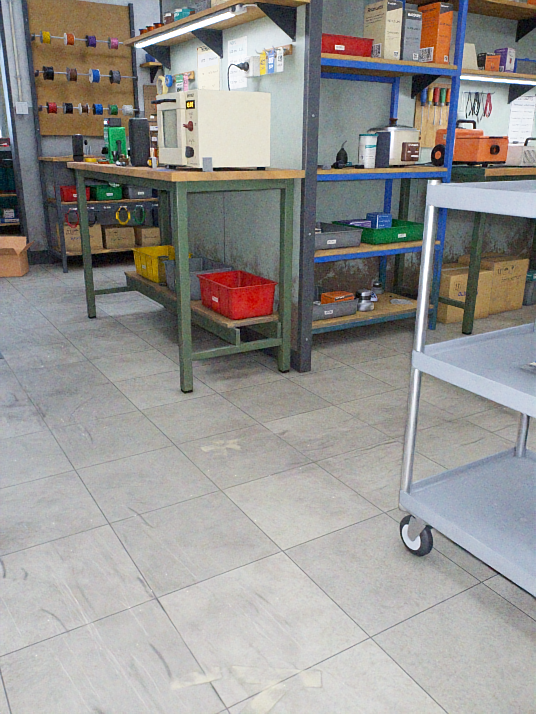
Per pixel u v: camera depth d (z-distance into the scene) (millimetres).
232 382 2608
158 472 1893
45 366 2781
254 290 2589
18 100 4694
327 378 2659
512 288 3708
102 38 4853
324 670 1185
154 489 1800
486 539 1329
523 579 1203
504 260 3637
